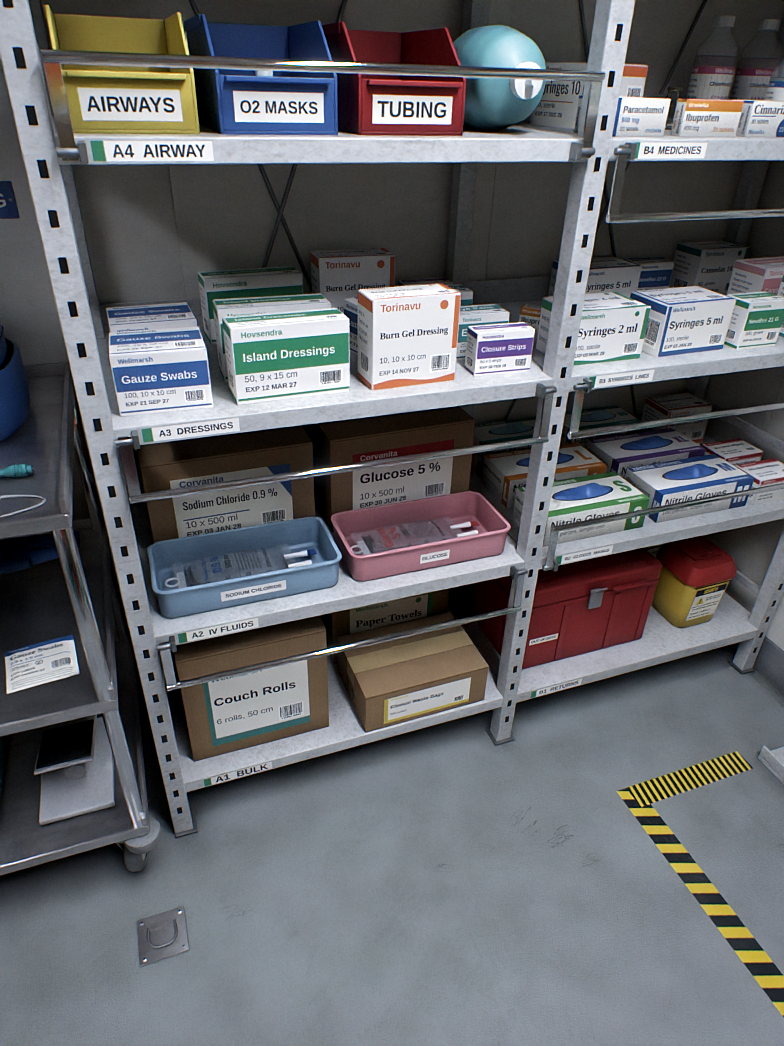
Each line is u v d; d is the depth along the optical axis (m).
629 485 1.456
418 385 1.100
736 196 1.593
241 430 1.000
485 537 1.308
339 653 1.534
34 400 1.161
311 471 1.051
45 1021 1.108
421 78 1.017
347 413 1.044
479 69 0.849
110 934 1.223
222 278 1.188
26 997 1.136
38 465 0.972
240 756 1.377
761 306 1.258
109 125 0.801
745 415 1.733
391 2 1.183
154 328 1.053
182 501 1.251
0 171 1.116
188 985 1.158
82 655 1.116
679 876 1.340
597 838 1.404
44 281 1.216
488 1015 1.133
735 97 1.381
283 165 1.252
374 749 1.575
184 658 1.231
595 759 1.568
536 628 1.542
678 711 1.696
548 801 1.473
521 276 1.525
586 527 1.391
